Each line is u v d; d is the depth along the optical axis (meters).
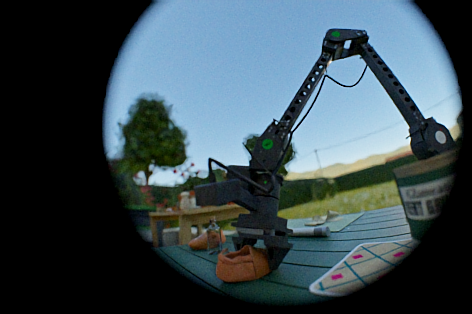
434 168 0.144
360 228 0.395
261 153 0.334
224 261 0.219
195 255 0.385
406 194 0.174
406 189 0.173
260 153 0.335
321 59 0.466
